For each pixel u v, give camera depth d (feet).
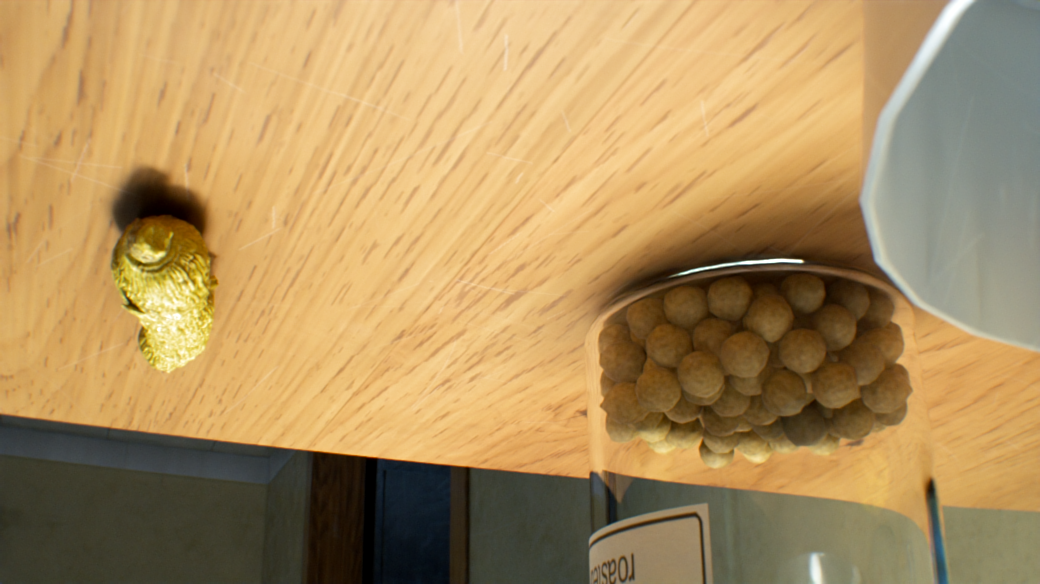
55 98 0.523
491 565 4.732
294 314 0.779
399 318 0.787
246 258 0.694
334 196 0.620
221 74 0.509
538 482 4.392
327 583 8.174
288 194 0.617
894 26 0.255
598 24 0.478
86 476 9.784
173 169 0.589
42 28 0.471
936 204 0.377
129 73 0.506
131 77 0.509
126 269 0.600
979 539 2.184
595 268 0.712
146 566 9.690
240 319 0.787
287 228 0.656
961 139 0.400
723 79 0.517
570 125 0.554
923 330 0.818
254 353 0.851
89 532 9.605
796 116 0.546
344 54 0.497
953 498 1.365
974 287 0.388
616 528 0.673
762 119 0.549
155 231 0.586
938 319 0.798
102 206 0.627
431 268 0.710
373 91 0.525
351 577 8.262
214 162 0.583
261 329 0.805
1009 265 0.403
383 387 0.927
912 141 0.366
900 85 0.245
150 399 0.958
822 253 0.693
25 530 9.386
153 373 0.894
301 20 0.473
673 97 0.531
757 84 0.520
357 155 0.579
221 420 1.014
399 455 1.126
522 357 0.862
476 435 1.060
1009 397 0.978
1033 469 1.238
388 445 1.091
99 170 0.589
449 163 0.588
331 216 0.642
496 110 0.541
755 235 0.669
